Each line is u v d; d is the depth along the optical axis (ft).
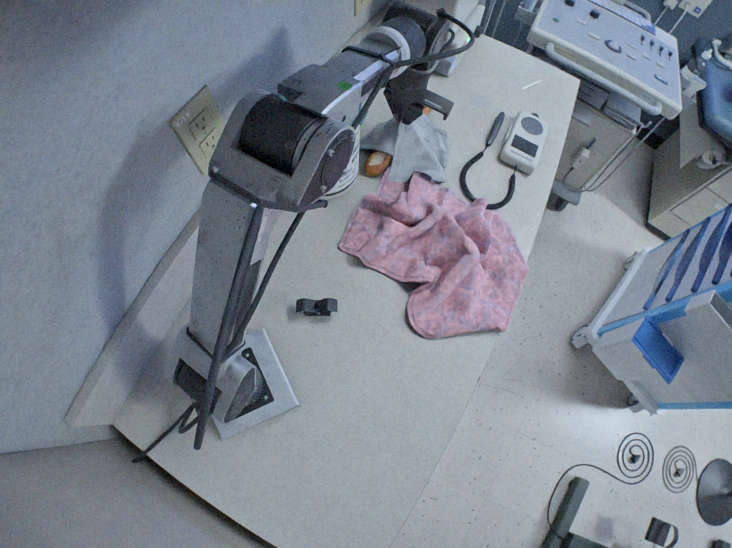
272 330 1.780
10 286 0.856
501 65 2.505
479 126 2.257
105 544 0.963
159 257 1.545
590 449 4.122
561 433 4.221
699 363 2.753
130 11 0.809
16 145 0.709
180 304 1.778
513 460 4.119
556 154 2.197
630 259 4.880
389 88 1.698
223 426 1.561
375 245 1.807
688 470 3.907
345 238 1.942
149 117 1.106
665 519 3.678
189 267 1.708
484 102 2.342
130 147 1.096
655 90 2.723
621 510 3.785
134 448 1.801
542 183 2.108
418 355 1.743
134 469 1.588
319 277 1.880
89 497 1.142
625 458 4.046
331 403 1.660
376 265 1.889
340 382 1.696
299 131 0.820
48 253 0.956
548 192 2.085
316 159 0.806
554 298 4.892
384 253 1.832
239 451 1.568
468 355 1.742
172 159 1.328
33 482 0.985
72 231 1.018
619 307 3.928
